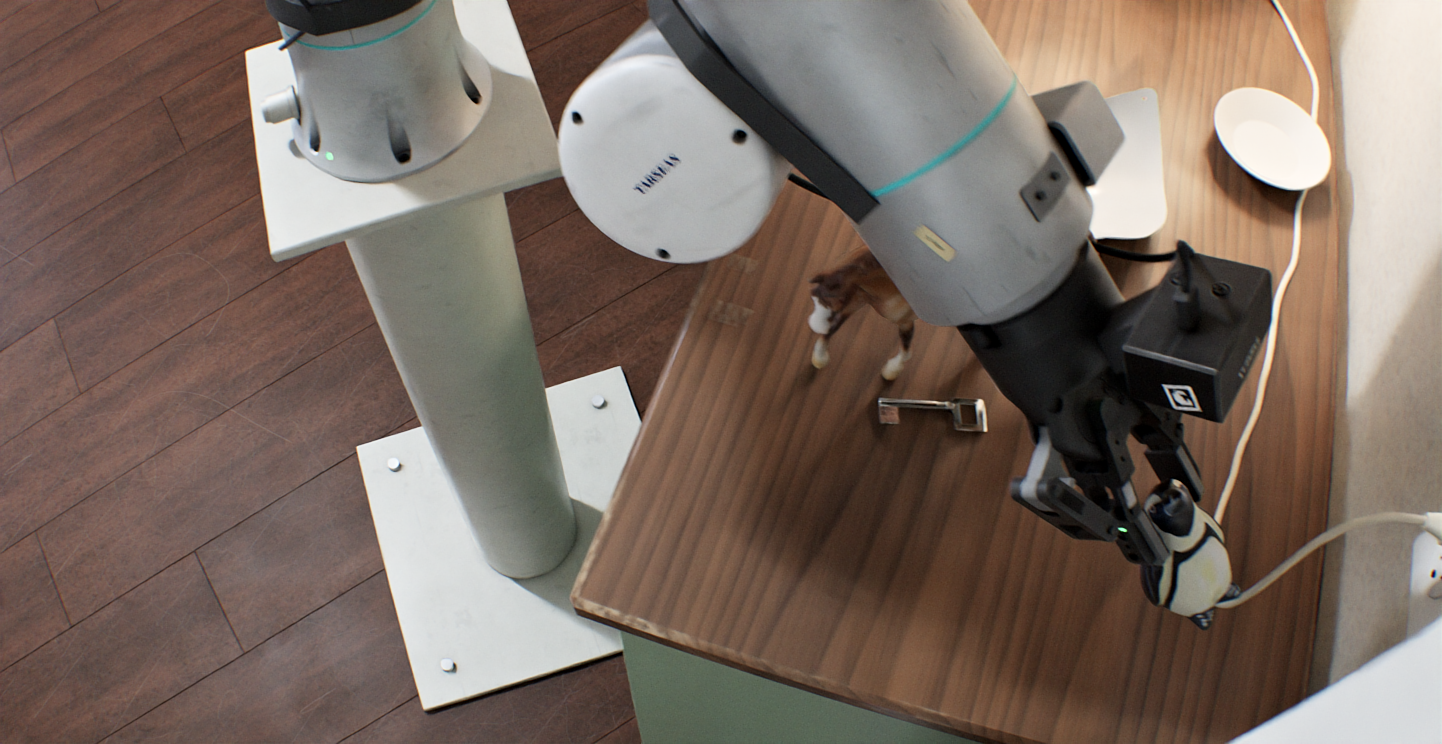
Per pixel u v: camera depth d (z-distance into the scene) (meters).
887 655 0.667
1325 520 0.710
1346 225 0.862
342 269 1.834
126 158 1.959
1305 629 0.670
